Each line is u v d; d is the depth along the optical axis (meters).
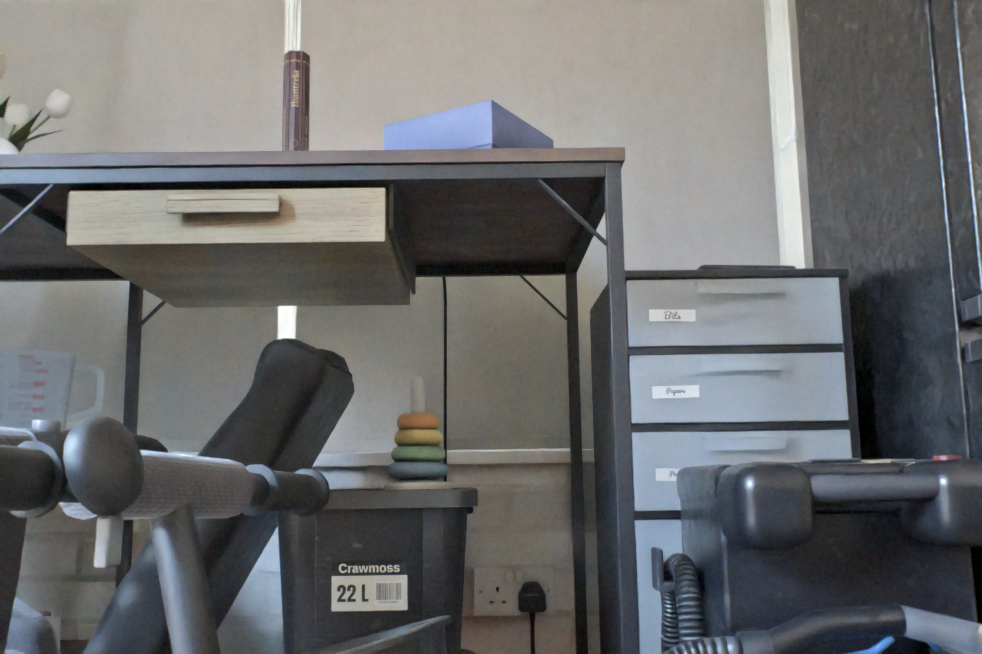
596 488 1.739
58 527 1.773
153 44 2.060
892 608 1.064
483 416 1.940
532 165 1.228
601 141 2.033
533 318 1.972
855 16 1.545
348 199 1.227
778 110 2.116
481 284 1.983
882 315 1.457
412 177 1.224
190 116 2.035
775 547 1.049
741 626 1.118
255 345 1.959
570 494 1.790
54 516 1.776
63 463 0.450
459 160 1.223
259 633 1.747
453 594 1.297
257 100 2.042
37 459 0.440
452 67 2.057
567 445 1.929
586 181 1.243
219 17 2.071
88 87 2.044
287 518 1.296
